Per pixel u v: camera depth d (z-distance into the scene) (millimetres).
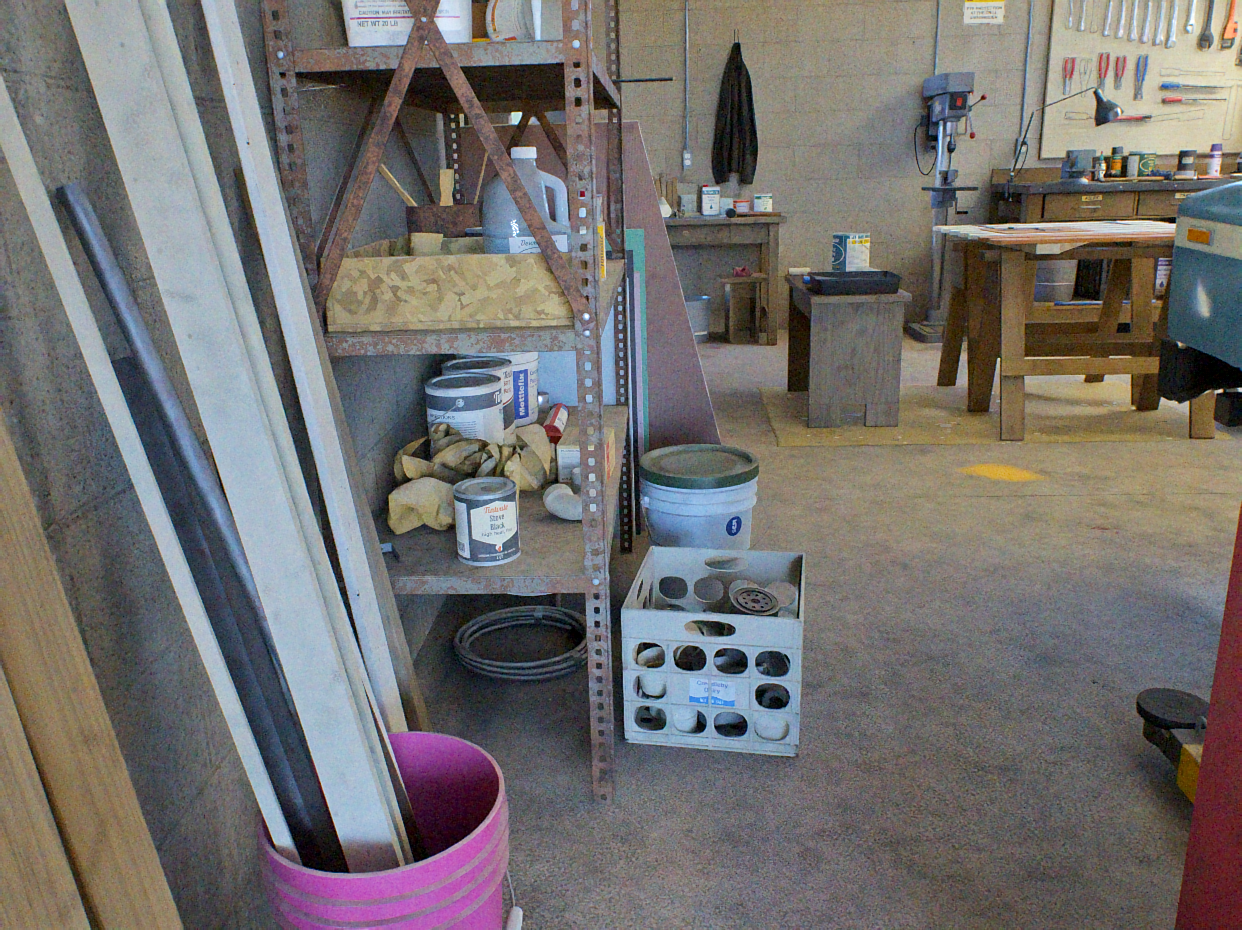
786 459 3746
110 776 811
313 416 1309
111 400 916
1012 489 3334
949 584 2607
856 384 4115
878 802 1732
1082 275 6172
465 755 1288
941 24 6075
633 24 6147
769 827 1675
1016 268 3875
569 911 1499
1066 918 1456
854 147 6296
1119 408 4345
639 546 2931
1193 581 2582
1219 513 3059
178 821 1180
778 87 6215
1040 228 4225
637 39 6170
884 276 4220
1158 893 1500
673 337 2905
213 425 998
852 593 2570
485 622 2398
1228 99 6102
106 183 1047
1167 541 2851
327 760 1097
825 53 6148
